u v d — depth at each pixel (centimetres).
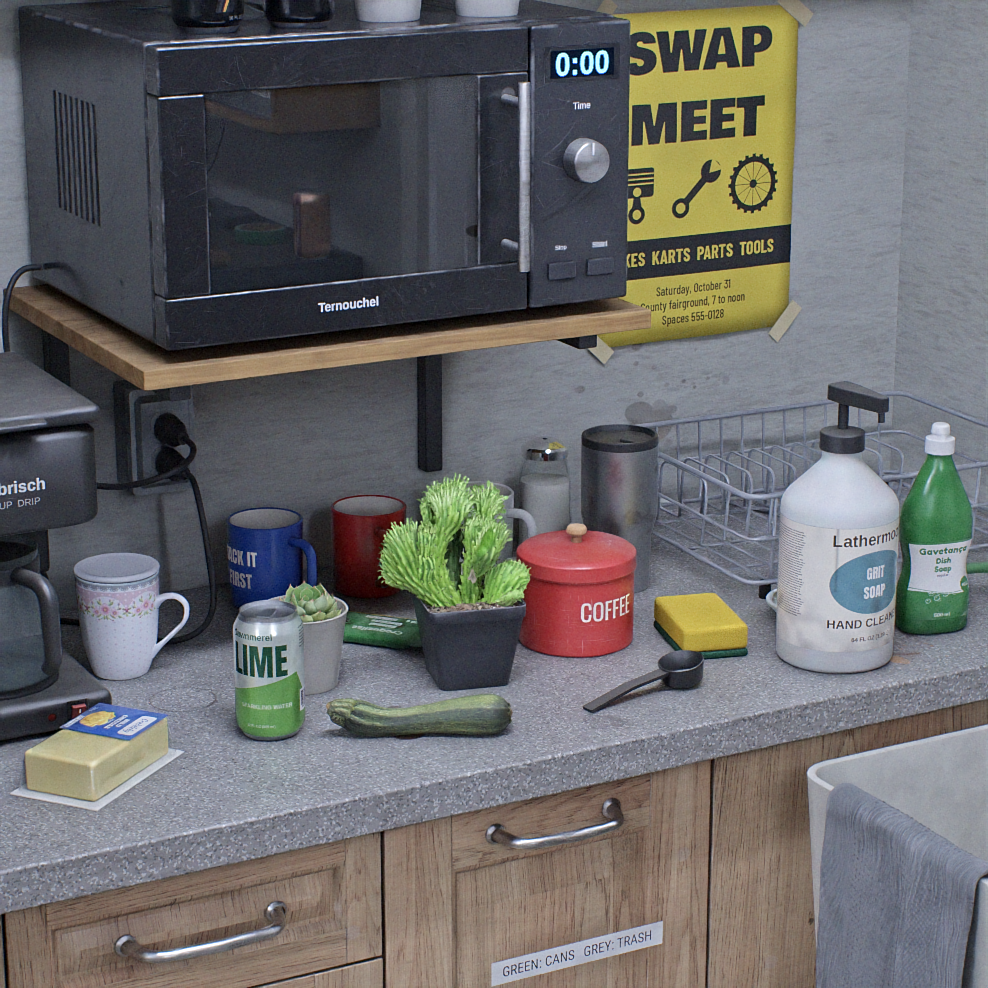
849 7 308.2
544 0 288.1
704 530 293.0
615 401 306.4
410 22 242.8
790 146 308.6
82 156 246.0
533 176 246.5
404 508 281.4
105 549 279.4
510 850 244.2
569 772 240.2
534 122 245.1
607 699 250.2
